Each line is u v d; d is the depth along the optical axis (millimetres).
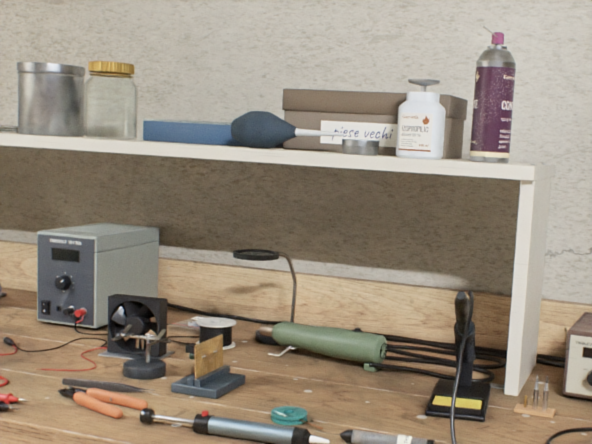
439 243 1409
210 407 1015
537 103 1333
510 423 1017
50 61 1608
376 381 1163
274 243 1503
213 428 915
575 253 1341
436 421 1010
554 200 1342
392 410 1042
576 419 1050
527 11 1323
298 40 1447
